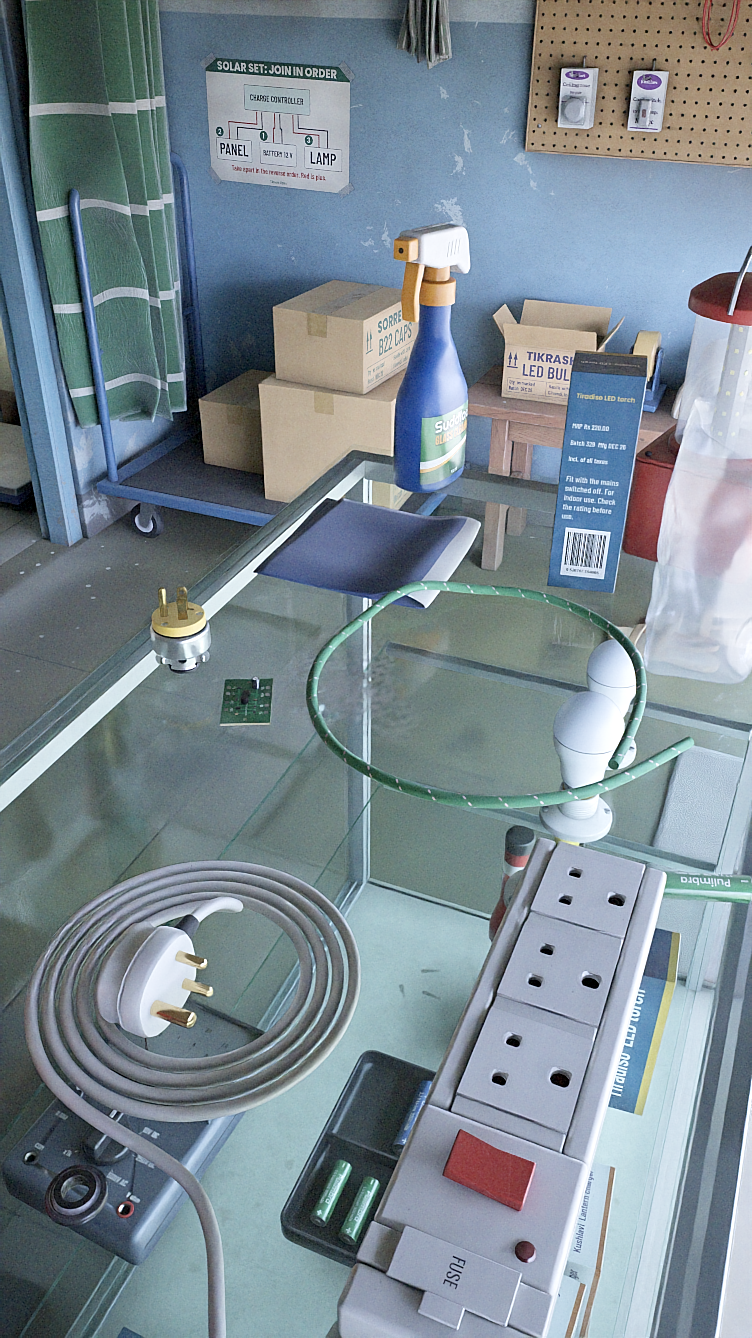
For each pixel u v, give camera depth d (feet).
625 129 7.671
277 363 8.231
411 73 8.107
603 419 2.423
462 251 2.910
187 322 10.010
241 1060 1.505
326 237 9.048
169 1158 1.371
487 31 7.758
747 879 1.767
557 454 9.267
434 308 2.916
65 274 8.093
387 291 8.423
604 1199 2.367
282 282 9.422
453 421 3.081
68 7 7.163
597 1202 2.361
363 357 7.868
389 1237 1.185
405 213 8.682
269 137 8.785
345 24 8.107
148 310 8.281
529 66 7.771
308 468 8.466
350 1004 1.579
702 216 7.848
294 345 8.076
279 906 1.746
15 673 7.576
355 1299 1.129
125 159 7.798
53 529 9.187
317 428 8.245
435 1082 1.355
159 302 8.395
